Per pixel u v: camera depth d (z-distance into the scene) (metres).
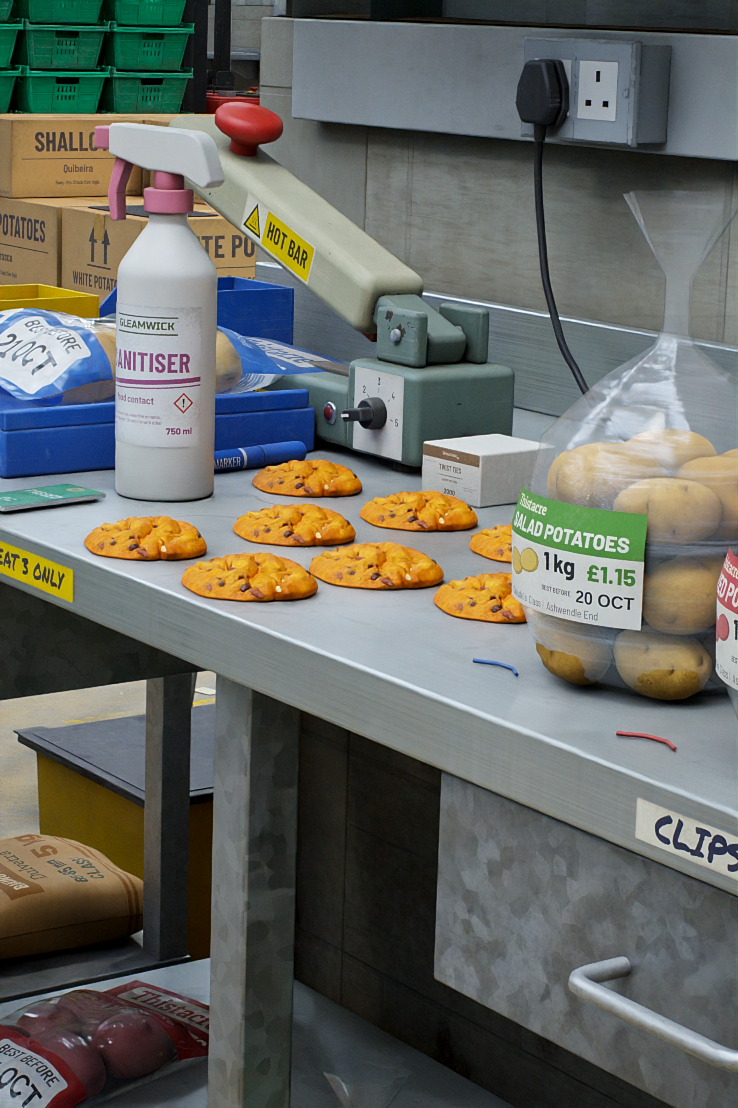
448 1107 2.411
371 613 1.523
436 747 1.350
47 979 2.827
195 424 1.834
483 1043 2.530
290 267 2.104
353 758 2.671
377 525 1.775
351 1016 2.621
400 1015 2.644
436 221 2.467
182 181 1.822
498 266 2.395
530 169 2.343
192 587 1.562
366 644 1.449
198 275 1.814
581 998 1.224
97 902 2.894
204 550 1.663
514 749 1.295
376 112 2.476
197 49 11.246
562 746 1.264
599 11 2.378
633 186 2.230
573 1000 1.291
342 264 2.047
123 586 1.609
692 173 2.167
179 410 1.825
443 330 1.993
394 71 2.446
